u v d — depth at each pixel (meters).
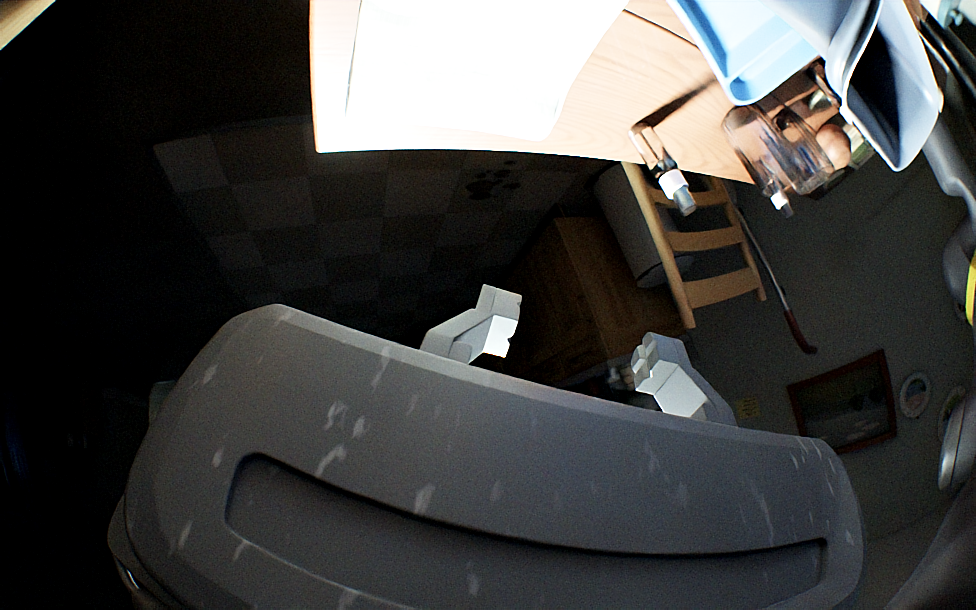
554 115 0.261
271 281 1.704
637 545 0.051
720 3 0.177
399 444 0.060
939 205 0.391
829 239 0.940
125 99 0.547
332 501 0.051
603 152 0.345
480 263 2.253
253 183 1.077
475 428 0.067
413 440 0.062
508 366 2.490
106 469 1.898
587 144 0.328
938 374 0.420
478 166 1.391
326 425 0.059
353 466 0.055
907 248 0.600
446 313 2.967
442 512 0.052
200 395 0.055
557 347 1.858
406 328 3.047
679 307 0.696
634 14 0.195
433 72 0.204
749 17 0.187
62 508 1.132
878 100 0.141
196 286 1.490
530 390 0.078
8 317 0.635
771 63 0.237
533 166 1.481
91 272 1.014
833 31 0.086
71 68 0.288
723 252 1.438
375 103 0.208
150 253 1.136
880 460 0.654
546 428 0.070
